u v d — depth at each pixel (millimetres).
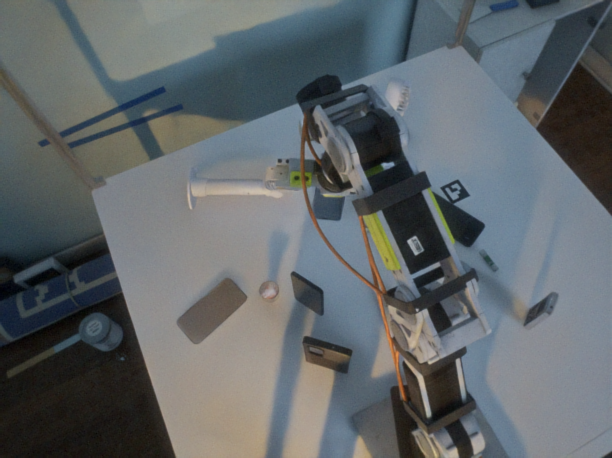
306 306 959
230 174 1111
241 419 870
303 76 1666
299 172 681
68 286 1716
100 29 1182
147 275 1002
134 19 1202
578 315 941
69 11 1109
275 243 1029
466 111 1179
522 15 1456
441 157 1119
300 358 917
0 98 1205
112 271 1741
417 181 511
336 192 702
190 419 872
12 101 1228
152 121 1511
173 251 1026
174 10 1233
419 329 517
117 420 1632
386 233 502
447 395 655
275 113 1190
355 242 1025
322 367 908
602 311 943
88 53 1219
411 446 819
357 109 584
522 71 1600
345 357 774
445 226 513
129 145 1549
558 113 2185
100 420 1633
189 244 1032
